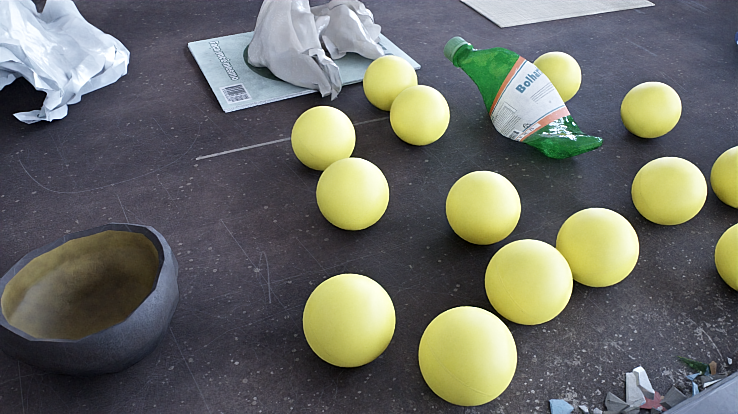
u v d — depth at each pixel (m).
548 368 0.388
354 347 0.347
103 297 0.406
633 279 0.456
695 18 0.928
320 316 0.351
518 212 0.454
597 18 0.904
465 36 0.826
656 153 0.601
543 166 0.575
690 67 0.775
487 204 0.439
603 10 0.928
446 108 0.567
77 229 0.483
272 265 0.457
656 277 0.458
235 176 0.548
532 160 0.583
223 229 0.489
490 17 0.881
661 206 0.475
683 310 0.431
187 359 0.386
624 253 0.407
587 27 0.872
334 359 0.355
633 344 0.405
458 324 0.339
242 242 0.477
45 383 0.366
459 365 0.327
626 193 0.545
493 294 0.396
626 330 0.415
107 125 0.613
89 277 0.402
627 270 0.415
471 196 0.444
